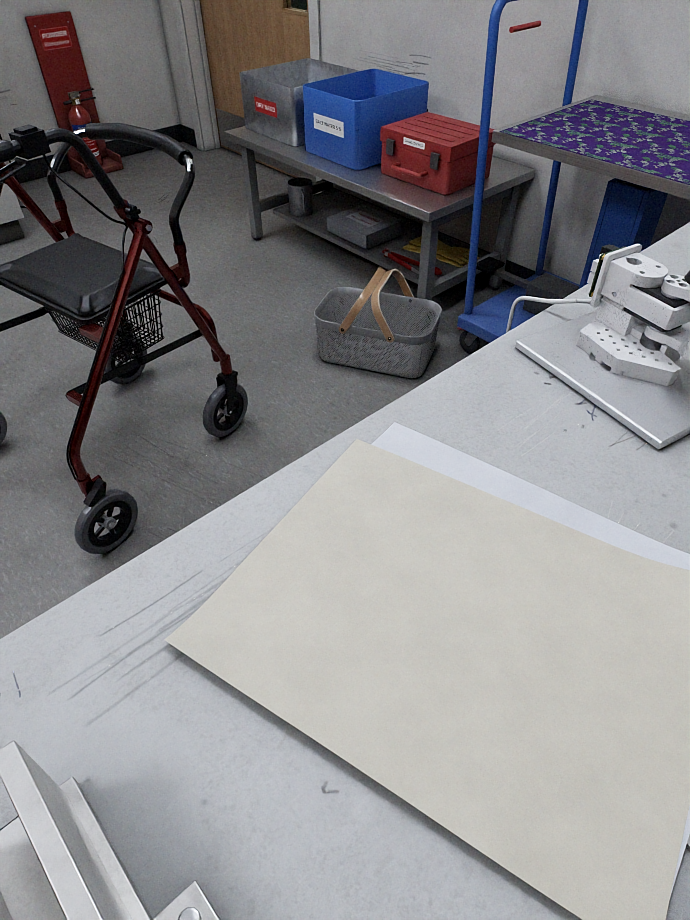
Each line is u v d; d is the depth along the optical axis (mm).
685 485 458
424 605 384
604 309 568
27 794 240
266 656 359
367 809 303
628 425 501
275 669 353
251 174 2615
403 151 2024
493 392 541
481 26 2073
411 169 2037
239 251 2741
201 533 429
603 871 281
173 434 1859
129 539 1569
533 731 327
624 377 539
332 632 371
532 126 1636
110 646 367
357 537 423
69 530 1592
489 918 271
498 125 2198
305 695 341
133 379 2047
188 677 353
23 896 270
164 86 3610
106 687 349
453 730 328
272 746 325
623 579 396
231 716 336
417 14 2229
